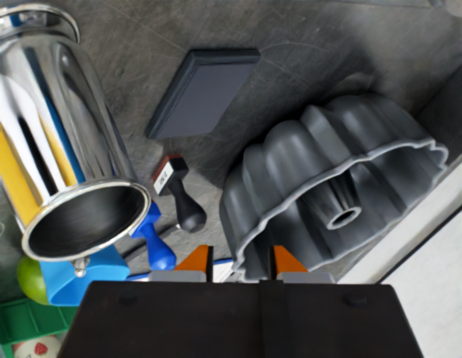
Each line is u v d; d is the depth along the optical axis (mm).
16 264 754
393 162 888
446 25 761
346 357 182
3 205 651
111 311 204
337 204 783
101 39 531
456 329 996
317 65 707
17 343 835
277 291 213
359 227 919
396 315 203
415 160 846
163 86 617
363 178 915
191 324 197
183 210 698
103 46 539
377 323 199
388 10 683
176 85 613
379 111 736
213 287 219
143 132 662
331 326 197
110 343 187
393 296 214
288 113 760
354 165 913
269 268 271
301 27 640
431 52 797
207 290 217
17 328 802
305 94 744
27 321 813
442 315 1013
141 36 550
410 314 1057
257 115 733
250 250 857
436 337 1025
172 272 239
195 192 811
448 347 1010
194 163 755
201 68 600
